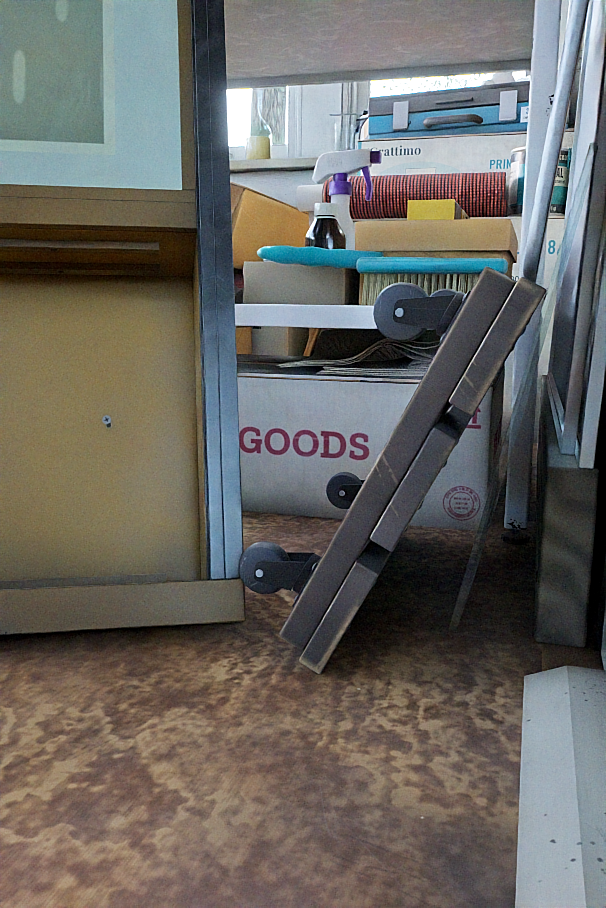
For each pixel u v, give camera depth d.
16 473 0.730
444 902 0.353
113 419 0.753
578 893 0.344
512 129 1.648
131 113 0.691
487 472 0.911
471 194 1.433
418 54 1.120
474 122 1.659
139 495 0.746
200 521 0.733
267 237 2.025
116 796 0.426
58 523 0.730
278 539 0.884
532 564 0.810
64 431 0.743
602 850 0.370
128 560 0.735
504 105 1.638
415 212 0.906
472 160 1.670
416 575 0.773
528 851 0.383
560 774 0.435
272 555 0.597
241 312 0.916
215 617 0.617
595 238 0.609
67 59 0.689
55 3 0.696
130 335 0.768
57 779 0.440
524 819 0.409
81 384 0.753
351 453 0.949
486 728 0.498
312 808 0.417
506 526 0.874
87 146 0.680
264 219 1.982
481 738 0.486
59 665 0.576
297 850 0.386
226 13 0.968
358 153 1.134
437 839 0.395
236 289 1.024
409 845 0.390
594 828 0.385
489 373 0.497
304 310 0.895
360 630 0.643
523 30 1.016
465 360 0.507
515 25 0.998
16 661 0.582
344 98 2.647
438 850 0.387
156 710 0.515
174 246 0.715
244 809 0.416
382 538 0.534
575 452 0.634
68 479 0.737
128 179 0.682
